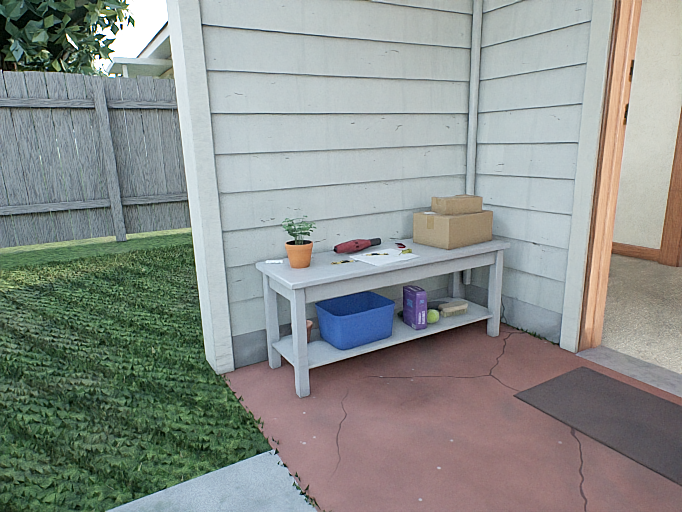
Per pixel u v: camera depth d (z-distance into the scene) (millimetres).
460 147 2433
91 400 1795
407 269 1938
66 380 1965
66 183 4630
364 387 1851
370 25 2034
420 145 2289
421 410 1685
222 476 1384
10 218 4466
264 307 2056
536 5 2036
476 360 2047
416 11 2141
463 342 2229
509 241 2347
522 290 2315
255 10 1787
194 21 1669
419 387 1839
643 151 3489
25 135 4396
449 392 1798
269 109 1884
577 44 1903
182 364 2095
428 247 2127
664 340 2195
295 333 1731
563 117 2001
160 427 1634
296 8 1864
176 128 5024
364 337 1936
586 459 1414
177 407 1706
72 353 2252
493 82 2290
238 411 1690
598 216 1955
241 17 1764
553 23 1973
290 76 1911
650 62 3367
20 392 1880
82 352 2259
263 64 1838
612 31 1774
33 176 4488
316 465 1417
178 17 1647
